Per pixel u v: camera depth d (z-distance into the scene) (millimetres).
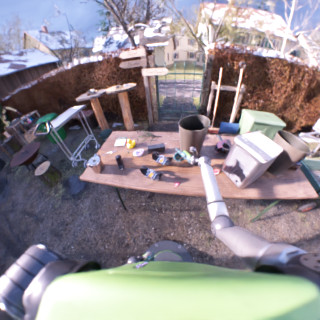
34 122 3185
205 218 1239
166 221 1267
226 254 933
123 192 1590
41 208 1420
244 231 264
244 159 589
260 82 1848
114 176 860
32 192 1638
